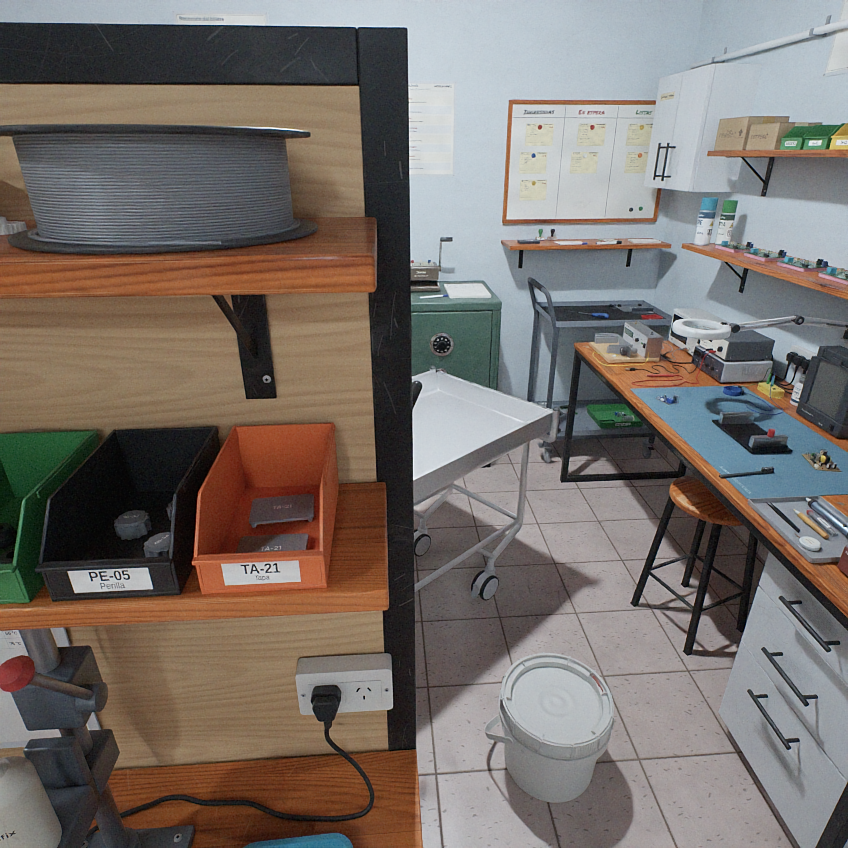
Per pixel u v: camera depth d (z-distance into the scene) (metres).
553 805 1.576
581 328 3.522
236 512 0.563
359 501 0.587
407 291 0.541
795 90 2.242
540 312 3.248
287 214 0.393
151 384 0.563
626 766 1.676
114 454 0.562
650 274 3.410
